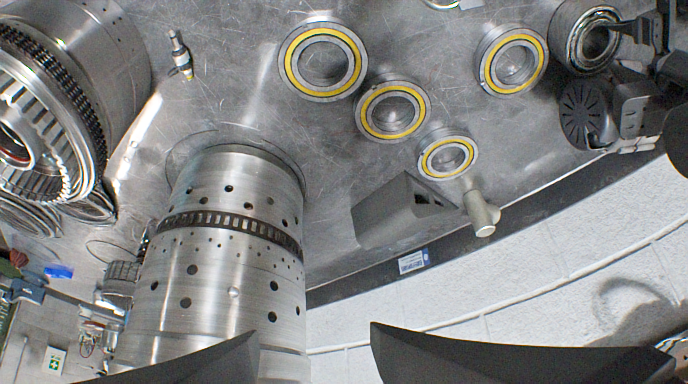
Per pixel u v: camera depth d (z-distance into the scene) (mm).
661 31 148
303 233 655
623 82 237
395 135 413
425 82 365
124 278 428
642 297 347
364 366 692
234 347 65
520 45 296
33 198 226
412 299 697
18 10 129
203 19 269
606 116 276
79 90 184
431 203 525
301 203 480
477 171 521
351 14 287
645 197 406
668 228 353
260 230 352
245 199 363
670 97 157
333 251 737
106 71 218
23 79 132
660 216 371
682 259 313
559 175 547
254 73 336
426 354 55
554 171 534
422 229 654
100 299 1078
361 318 774
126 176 457
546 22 285
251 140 426
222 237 311
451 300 627
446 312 621
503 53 327
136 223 583
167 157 430
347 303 833
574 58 282
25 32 131
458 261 661
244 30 289
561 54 288
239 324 262
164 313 243
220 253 298
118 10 228
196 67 317
